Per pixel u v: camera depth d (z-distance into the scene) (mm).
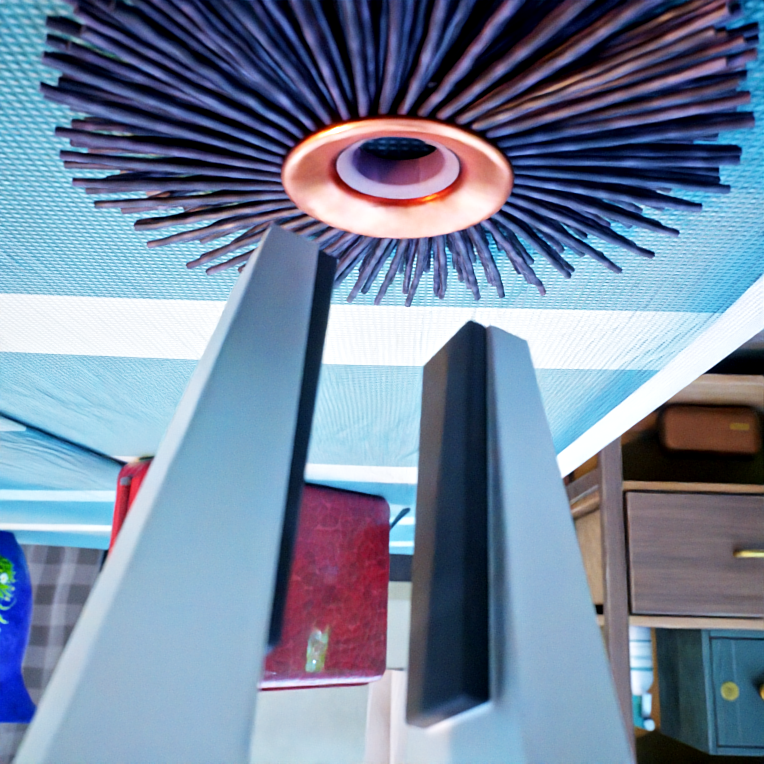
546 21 63
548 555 58
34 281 136
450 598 56
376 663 343
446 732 55
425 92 76
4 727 1784
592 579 1899
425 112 73
